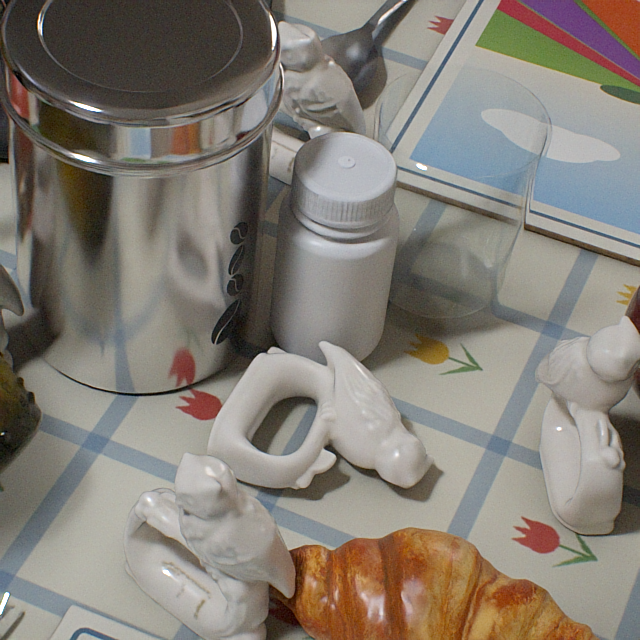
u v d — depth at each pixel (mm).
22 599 650
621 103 881
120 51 641
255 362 709
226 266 689
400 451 685
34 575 658
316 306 709
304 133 852
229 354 733
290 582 627
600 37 918
